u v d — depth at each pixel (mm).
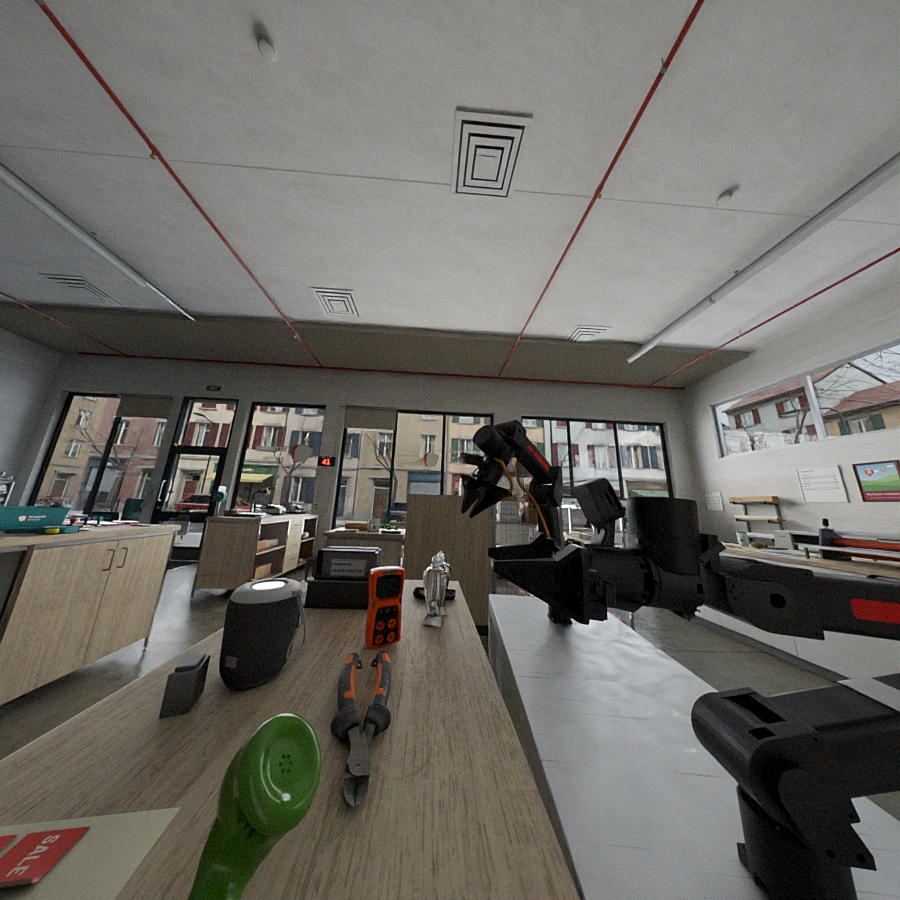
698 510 5759
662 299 3816
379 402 5932
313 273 3604
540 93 1970
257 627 360
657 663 583
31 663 1488
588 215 2770
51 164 2512
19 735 1335
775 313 3995
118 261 3376
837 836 206
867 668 1849
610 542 302
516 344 4794
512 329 4577
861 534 2145
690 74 1860
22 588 1441
